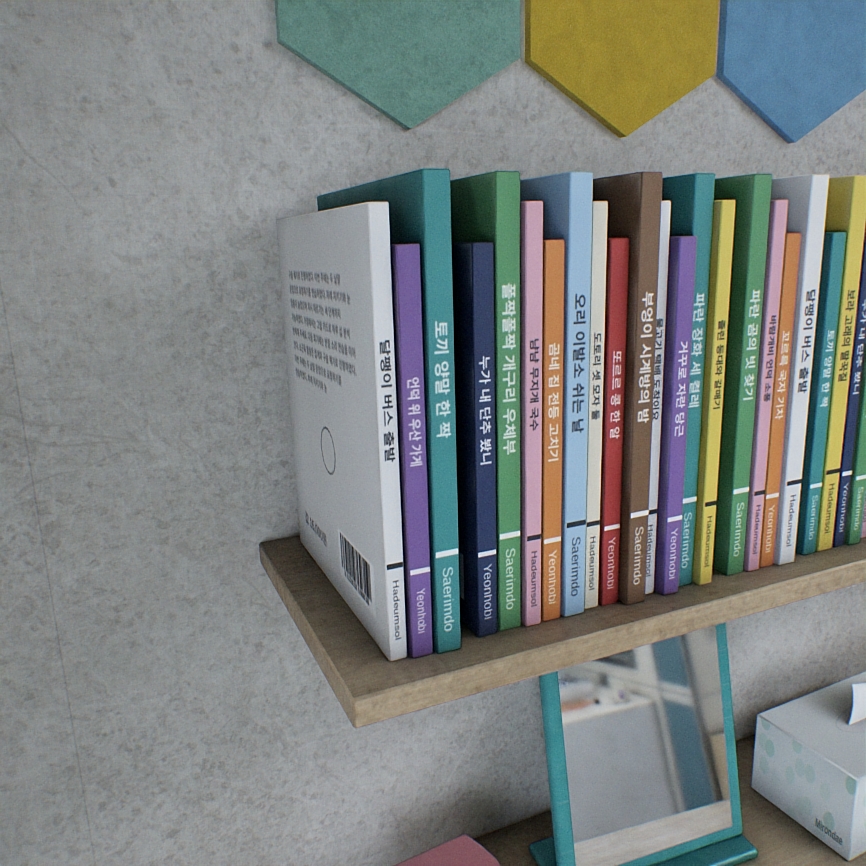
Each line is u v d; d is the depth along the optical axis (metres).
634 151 0.669
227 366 0.564
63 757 0.575
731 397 0.492
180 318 0.544
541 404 0.426
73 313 0.515
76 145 0.495
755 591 0.495
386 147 0.578
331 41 0.538
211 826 0.638
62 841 0.588
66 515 0.540
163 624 0.585
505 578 0.444
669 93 0.661
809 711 0.793
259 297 0.563
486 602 0.441
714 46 0.669
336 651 0.434
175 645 0.592
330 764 0.673
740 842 0.727
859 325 0.518
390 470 0.396
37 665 0.553
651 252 0.429
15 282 0.497
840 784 0.709
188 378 0.554
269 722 0.640
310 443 0.527
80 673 0.567
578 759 0.674
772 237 0.467
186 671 0.601
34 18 0.472
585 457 0.446
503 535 0.437
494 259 0.400
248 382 0.573
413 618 0.418
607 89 0.635
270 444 0.590
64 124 0.490
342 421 0.447
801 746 0.744
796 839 0.742
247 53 0.525
